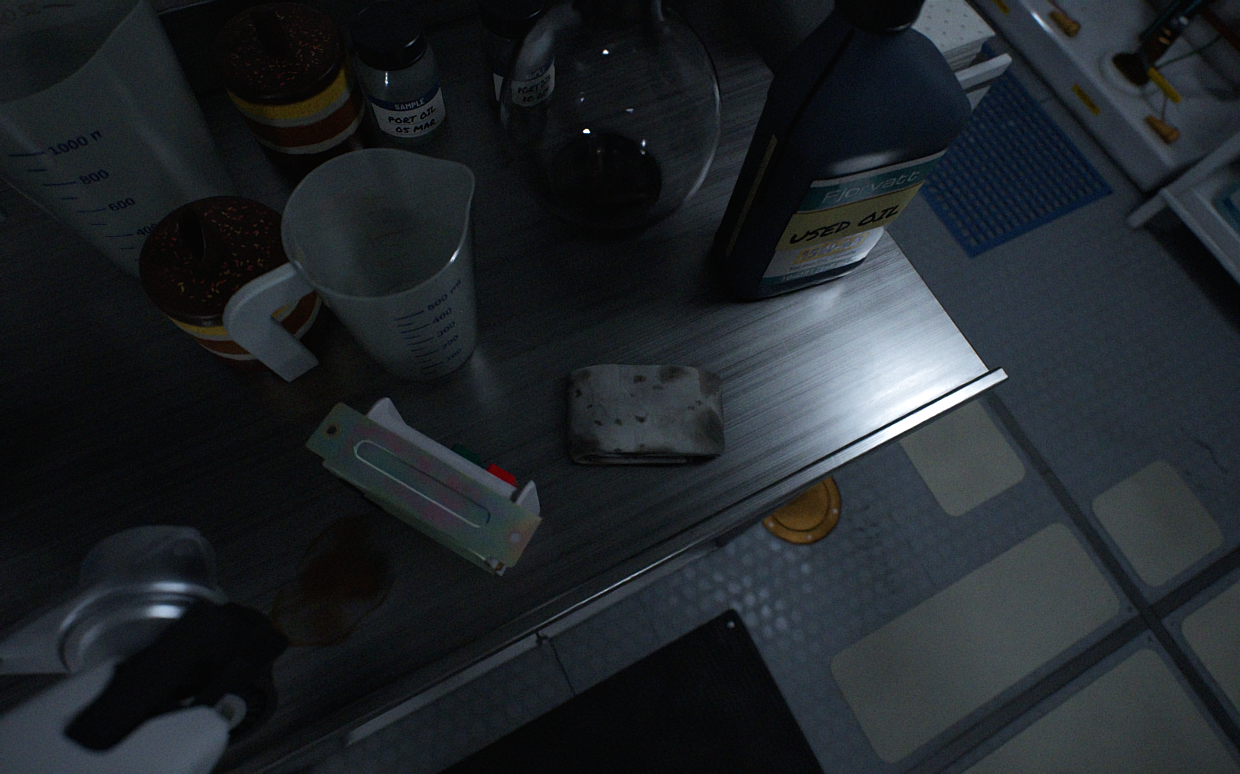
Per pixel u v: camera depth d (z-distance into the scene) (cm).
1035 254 160.3
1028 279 157.6
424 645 39.4
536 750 114.3
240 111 45.6
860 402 47.3
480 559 34.1
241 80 43.2
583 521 42.7
